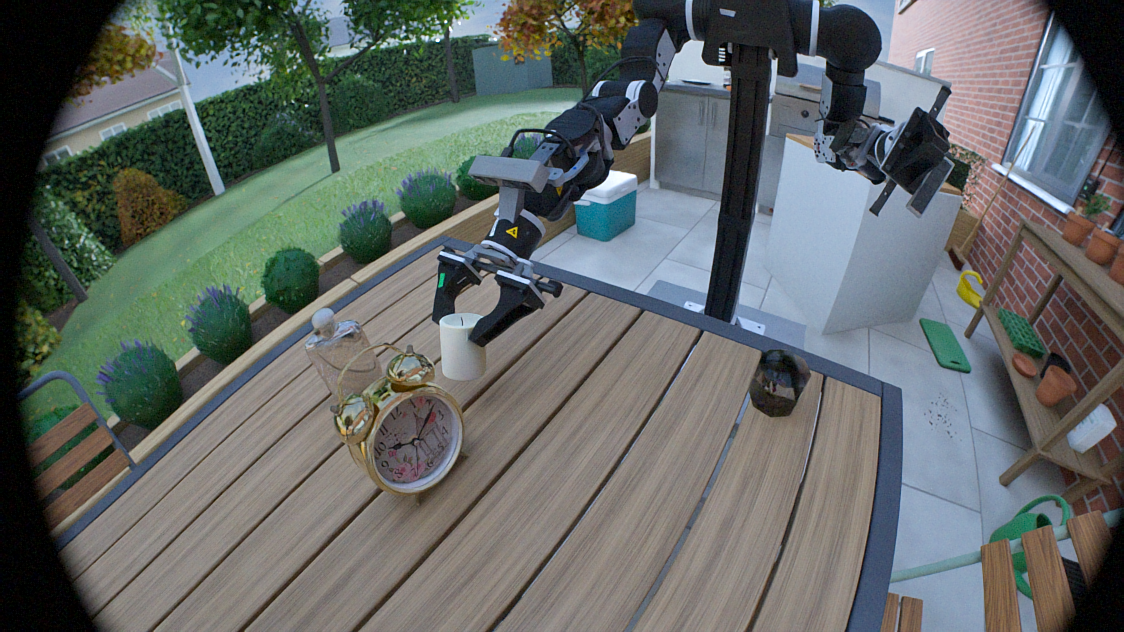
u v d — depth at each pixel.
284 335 1.118
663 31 0.462
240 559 0.256
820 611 0.229
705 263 2.087
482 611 0.258
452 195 1.759
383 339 0.535
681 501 0.334
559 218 0.477
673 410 0.419
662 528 0.314
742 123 0.541
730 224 0.664
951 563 0.323
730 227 0.667
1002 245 1.646
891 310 1.559
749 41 0.427
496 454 0.385
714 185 2.718
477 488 0.353
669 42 0.485
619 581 0.279
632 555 0.297
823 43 0.378
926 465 0.994
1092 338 0.757
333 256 1.562
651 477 0.357
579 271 2.060
